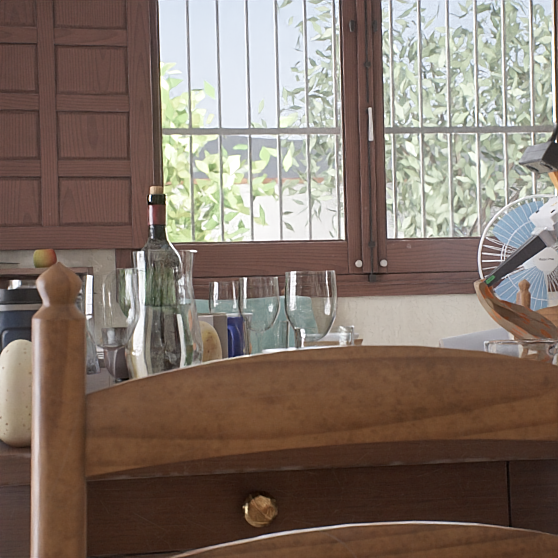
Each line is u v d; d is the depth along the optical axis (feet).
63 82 13.558
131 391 2.527
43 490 2.472
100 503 3.993
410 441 3.920
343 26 14.306
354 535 2.675
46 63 13.514
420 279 14.373
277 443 2.594
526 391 2.804
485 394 2.759
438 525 2.744
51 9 13.544
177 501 4.033
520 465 4.233
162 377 2.541
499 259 14.537
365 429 2.652
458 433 2.730
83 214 13.564
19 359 3.855
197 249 13.958
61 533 2.475
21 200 13.416
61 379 2.455
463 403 2.737
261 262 14.074
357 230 14.267
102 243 13.593
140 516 4.013
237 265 14.028
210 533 4.048
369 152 14.256
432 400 2.709
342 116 14.309
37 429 2.474
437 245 14.419
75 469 2.481
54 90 13.524
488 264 14.514
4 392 3.829
